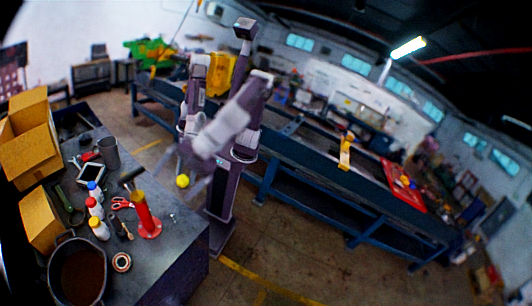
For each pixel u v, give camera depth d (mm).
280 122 2367
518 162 2168
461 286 1459
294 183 2166
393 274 1680
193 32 5136
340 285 1463
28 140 199
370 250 1981
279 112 2418
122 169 684
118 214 505
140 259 424
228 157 781
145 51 2109
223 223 1476
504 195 2631
